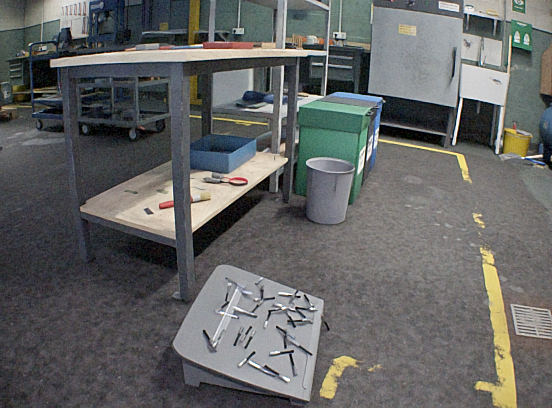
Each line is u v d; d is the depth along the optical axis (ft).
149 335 3.688
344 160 6.544
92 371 3.102
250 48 4.695
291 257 5.312
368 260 5.293
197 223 4.262
